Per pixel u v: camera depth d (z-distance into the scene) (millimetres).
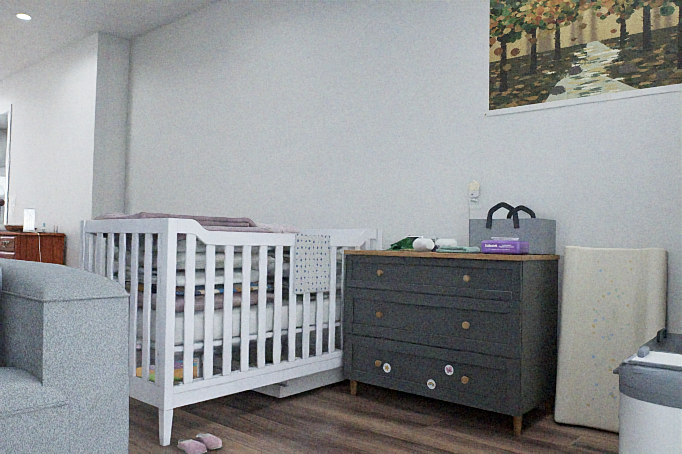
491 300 2333
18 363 934
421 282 2568
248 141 4126
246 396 2788
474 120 2935
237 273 2563
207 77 4486
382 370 2695
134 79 5245
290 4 3880
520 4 2781
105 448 944
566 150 2618
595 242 2521
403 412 2576
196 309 2331
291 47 3859
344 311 2939
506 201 2806
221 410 2547
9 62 6024
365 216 3390
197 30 4600
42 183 5802
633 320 2332
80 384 915
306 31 3769
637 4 2425
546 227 2497
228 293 2341
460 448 2128
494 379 2320
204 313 2255
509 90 2808
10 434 825
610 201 2484
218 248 2437
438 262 2504
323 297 2948
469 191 2909
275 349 2551
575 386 2414
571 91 2606
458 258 2462
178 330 2183
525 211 2710
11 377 849
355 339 2799
